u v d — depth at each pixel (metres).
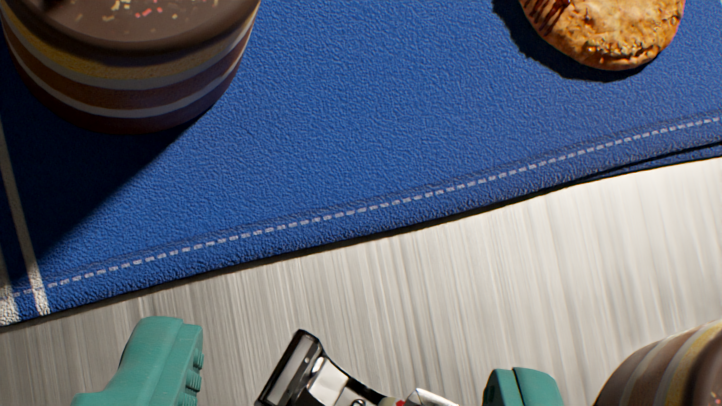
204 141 0.393
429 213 0.399
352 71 0.403
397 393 0.394
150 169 0.390
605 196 0.412
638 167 0.413
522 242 0.406
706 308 0.412
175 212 0.388
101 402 0.162
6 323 0.377
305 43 0.402
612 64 0.409
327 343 0.393
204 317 0.389
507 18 0.413
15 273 0.379
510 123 0.407
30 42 0.333
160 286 0.388
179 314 0.388
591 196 0.411
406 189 0.399
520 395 0.181
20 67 0.372
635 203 0.413
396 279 0.398
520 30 0.413
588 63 0.409
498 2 0.413
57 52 0.324
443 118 0.404
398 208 0.398
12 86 0.388
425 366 0.396
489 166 0.404
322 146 0.398
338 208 0.395
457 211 0.400
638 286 0.409
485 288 0.402
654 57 0.419
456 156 0.402
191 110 0.380
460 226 0.403
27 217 0.383
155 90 0.345
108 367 0.383
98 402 0.162
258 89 0.398
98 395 0.164
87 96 0.353
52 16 0.314
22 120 0.387
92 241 0.384
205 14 0.318
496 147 0.405
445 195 0.400
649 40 0.407
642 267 0.410
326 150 0.398
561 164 0.407
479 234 0.404
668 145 0.414
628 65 0.410
